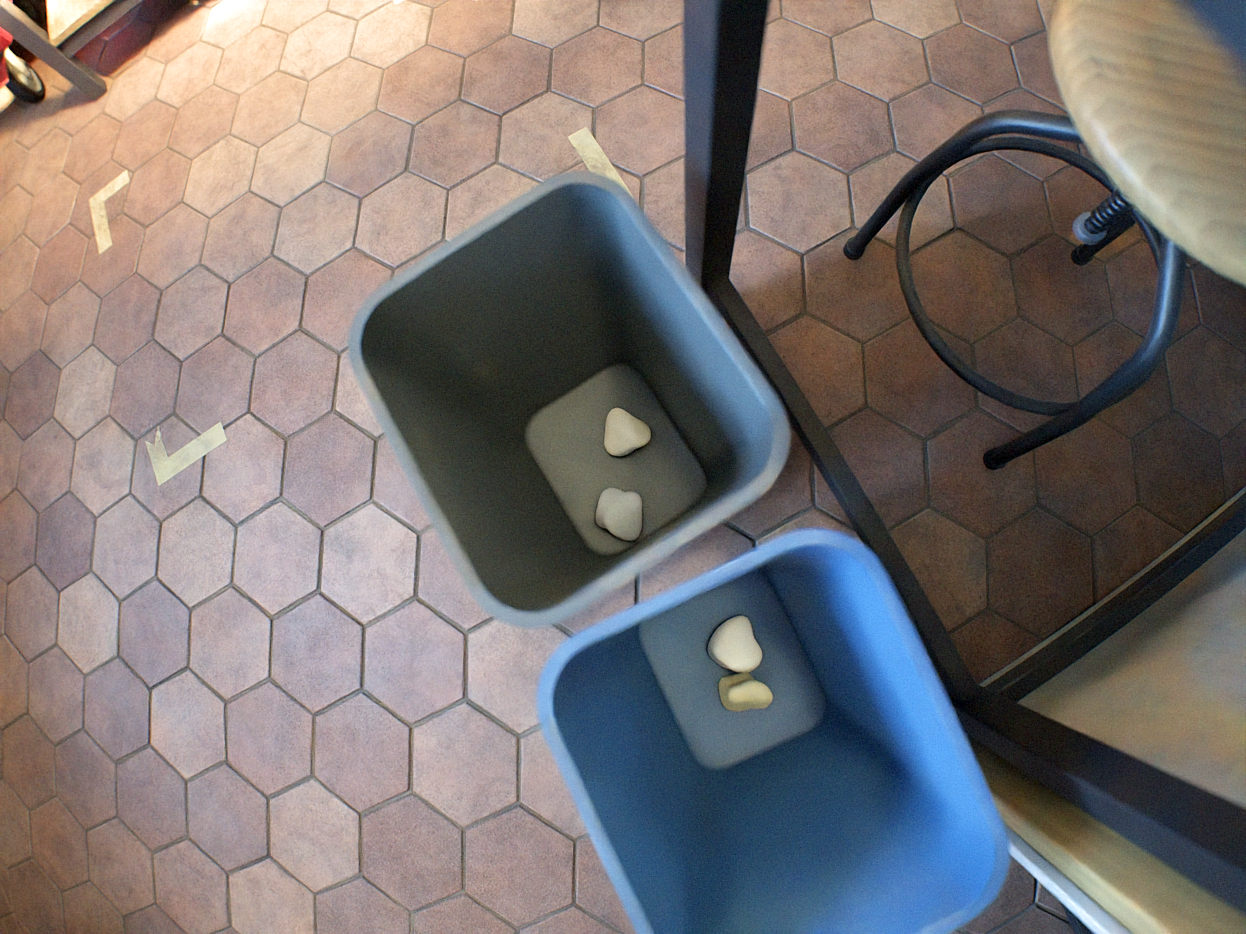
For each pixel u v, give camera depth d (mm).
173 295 959
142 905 789
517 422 811
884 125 870
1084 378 776
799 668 753
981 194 835
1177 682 472
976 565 754
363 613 830
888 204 690
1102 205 508
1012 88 860
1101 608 593
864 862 446
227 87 1031
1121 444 755
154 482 903
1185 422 748
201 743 823
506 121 939
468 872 755
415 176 941
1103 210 507
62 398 957
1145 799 308
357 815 783
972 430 782
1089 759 378
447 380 607
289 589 848
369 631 825
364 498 858
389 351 500
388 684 810
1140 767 336
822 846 494
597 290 635
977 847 372
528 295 578
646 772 533
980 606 745
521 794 768
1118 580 727
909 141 861
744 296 847
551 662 403
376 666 816
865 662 493
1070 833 396
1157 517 736
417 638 816
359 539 848
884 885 408
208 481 891
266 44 1039
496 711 789
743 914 450
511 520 571
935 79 875
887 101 878
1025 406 611
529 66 954
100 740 842
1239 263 307
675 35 935
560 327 670
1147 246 795
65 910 799
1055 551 744
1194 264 785
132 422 927
